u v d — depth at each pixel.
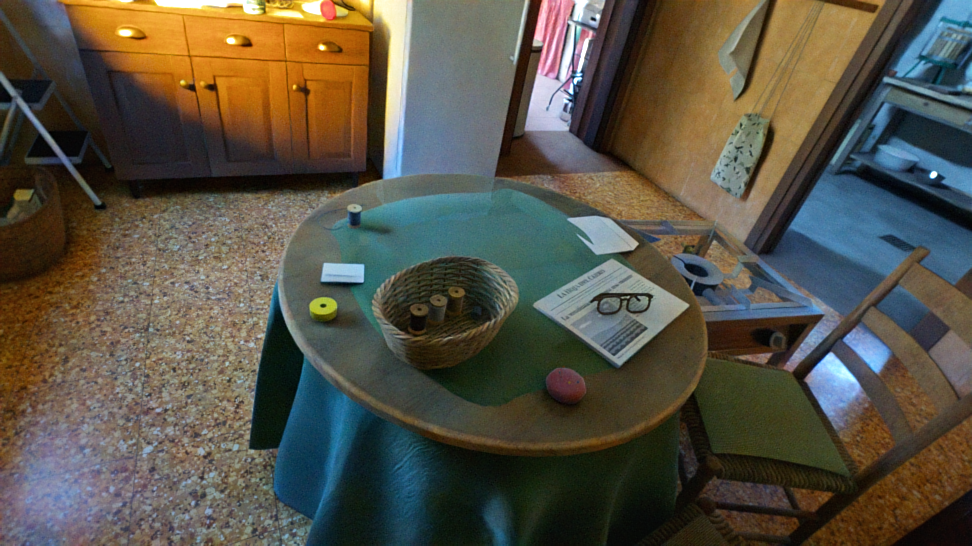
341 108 2.396
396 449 0.870
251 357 1.662
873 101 4.517
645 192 3.379
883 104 4.057
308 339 0.788
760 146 2.700
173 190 2.408
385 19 2.376
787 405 1.220
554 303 0.951
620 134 3.788
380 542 0.990
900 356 1.116
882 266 3.064
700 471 1.089
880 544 1.491
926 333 2.195
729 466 1.082
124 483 1.265
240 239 2.180
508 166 3.342
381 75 2.558
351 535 0.994
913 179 4.034
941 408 0.987
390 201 1.194
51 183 1.838
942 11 4.008
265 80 2.187
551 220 1.233
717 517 0.977
